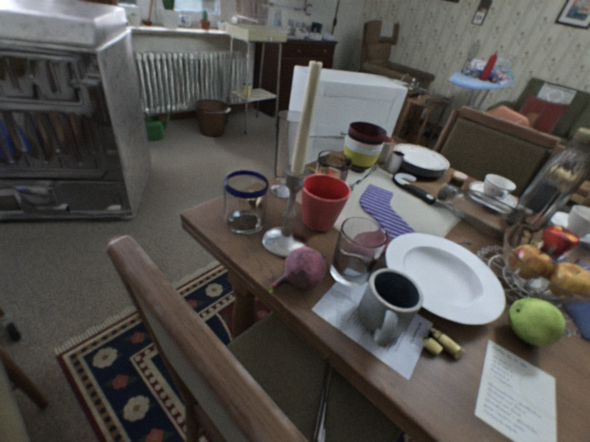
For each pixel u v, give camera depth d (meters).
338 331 0.476
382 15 3.971
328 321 0.487
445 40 3.611
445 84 3.792
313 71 0.414
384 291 0.520
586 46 2.858
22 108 1.217
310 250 0.509
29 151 1.326
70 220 1.603
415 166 0.986
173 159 2.295
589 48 2.849
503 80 2.473
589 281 0.545
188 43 2.610
